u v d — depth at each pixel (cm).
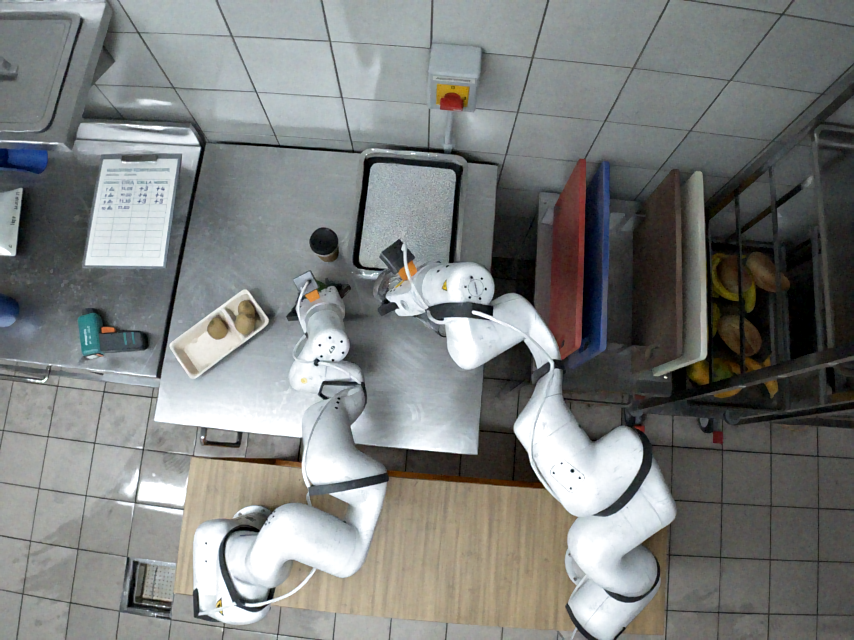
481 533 139.1
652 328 146.7
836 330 114.5
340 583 136.4
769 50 106.9
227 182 154.6
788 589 215.9
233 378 143.1
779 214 172.8
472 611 135.1
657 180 161.6
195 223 152.0
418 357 144.6
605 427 229.8
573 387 159.2
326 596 135.7
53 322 148.0
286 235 151.4
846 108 120.1
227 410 141.4
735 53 109.1
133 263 151.1
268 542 87.7
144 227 153.4
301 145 161.6
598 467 81.8
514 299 90.9
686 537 220.5
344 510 140.1
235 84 135.5
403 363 144.2
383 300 107.8
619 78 121.0
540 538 138.9
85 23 108.1
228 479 141.5
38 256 152.0
